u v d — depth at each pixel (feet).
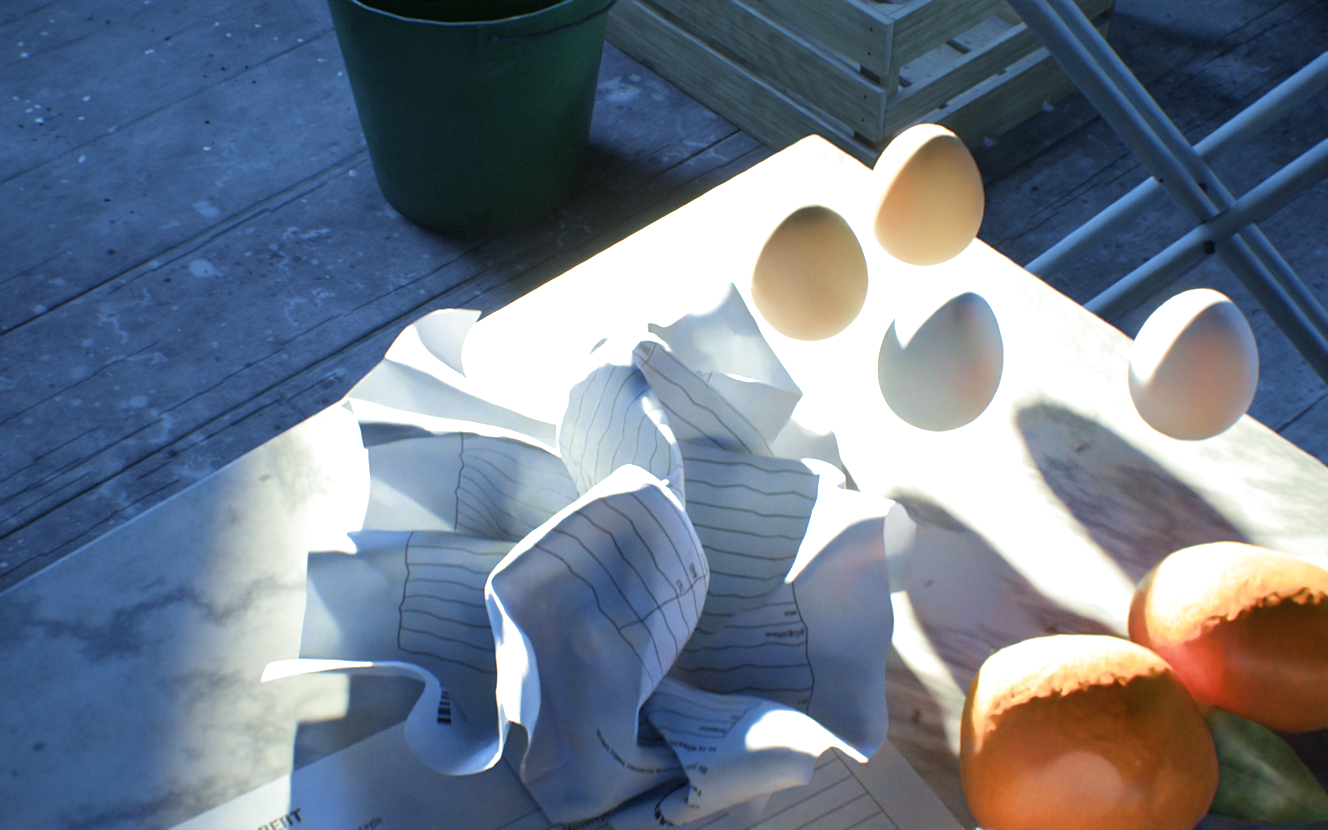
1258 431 2.644
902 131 7.388
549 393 2.642
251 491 2.560
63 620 2.422
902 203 2.631
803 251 2.520
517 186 6.915
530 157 6.842
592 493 2.223
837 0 6.747
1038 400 2.678
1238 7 7.978
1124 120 4.816
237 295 6.835
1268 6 7.985
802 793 2.268
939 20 6.806
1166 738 2.075
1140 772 2.069
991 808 2.121
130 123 7.454
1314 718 2.177
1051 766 2.078
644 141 7.397
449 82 6.532
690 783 2.103
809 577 2.276
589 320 2.771
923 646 2.407
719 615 2.391
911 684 2.370
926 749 2.310
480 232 7.041
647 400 2.325
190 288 6.855
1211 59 7.751
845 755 2.302
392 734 2.316
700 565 2.250
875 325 2.769
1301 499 2.566
